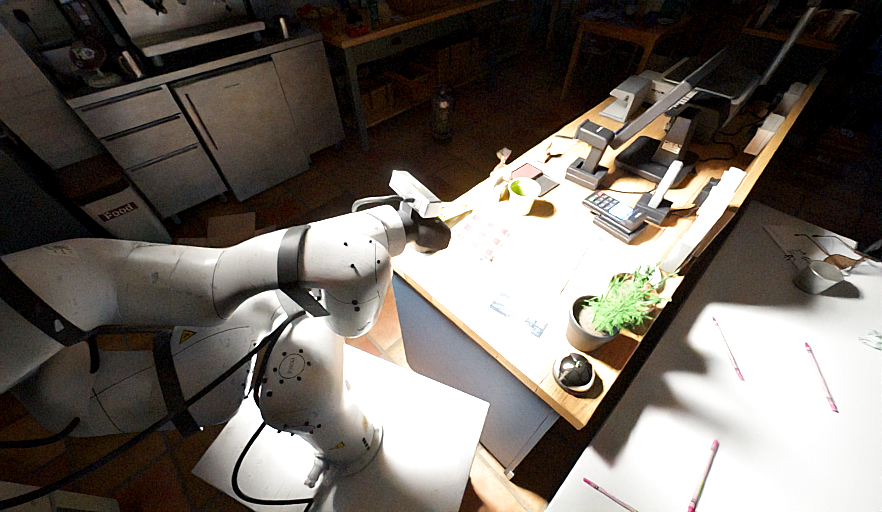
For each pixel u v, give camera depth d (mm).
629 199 1098
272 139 2354
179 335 387
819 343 880
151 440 1455
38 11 1784
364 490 568
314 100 2471
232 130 2145
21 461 1408
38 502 964
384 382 687
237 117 2125
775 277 1021
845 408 774
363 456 592
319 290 392
